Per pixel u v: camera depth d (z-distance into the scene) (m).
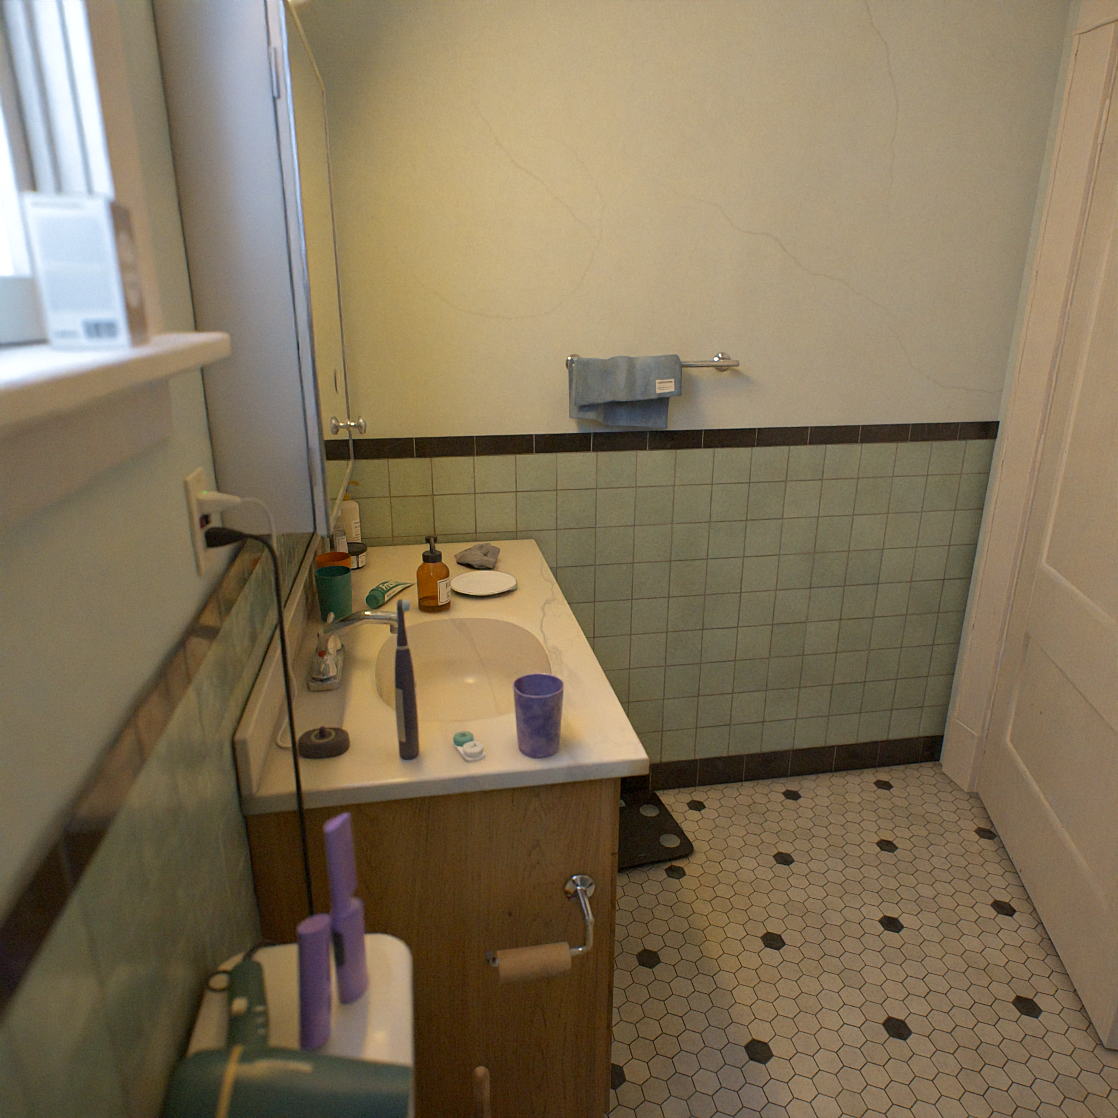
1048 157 2.033
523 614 1.609
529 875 1.155
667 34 1.810
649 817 2.276
